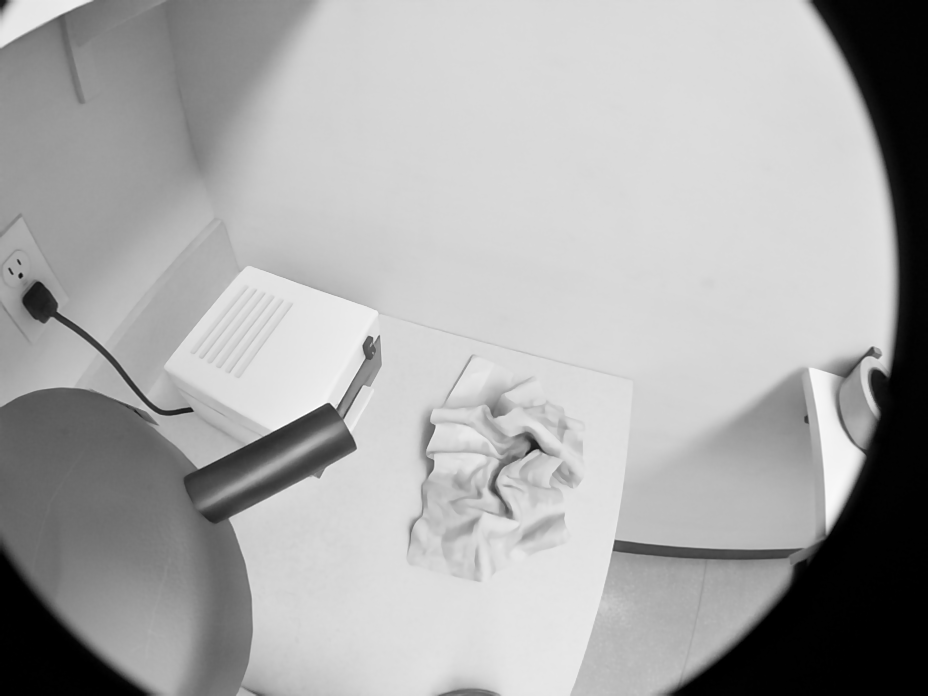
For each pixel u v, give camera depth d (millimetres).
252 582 339
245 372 386
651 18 241
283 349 406
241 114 436
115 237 407
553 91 316
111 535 82
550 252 428
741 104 251
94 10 235
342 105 392
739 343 406
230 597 92
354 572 356
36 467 85
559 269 439
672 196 334
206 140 480
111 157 371
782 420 456
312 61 367
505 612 323
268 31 355
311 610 324
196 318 563
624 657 772
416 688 266
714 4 209
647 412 548
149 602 73
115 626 63
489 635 306
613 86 293
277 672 269
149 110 401
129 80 357
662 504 748
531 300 482
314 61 366
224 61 392
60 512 78
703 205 326
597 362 514
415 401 497
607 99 302
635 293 422
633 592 927
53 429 101
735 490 629
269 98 411
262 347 407
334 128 414
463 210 432
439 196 430
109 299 416
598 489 412
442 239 467
